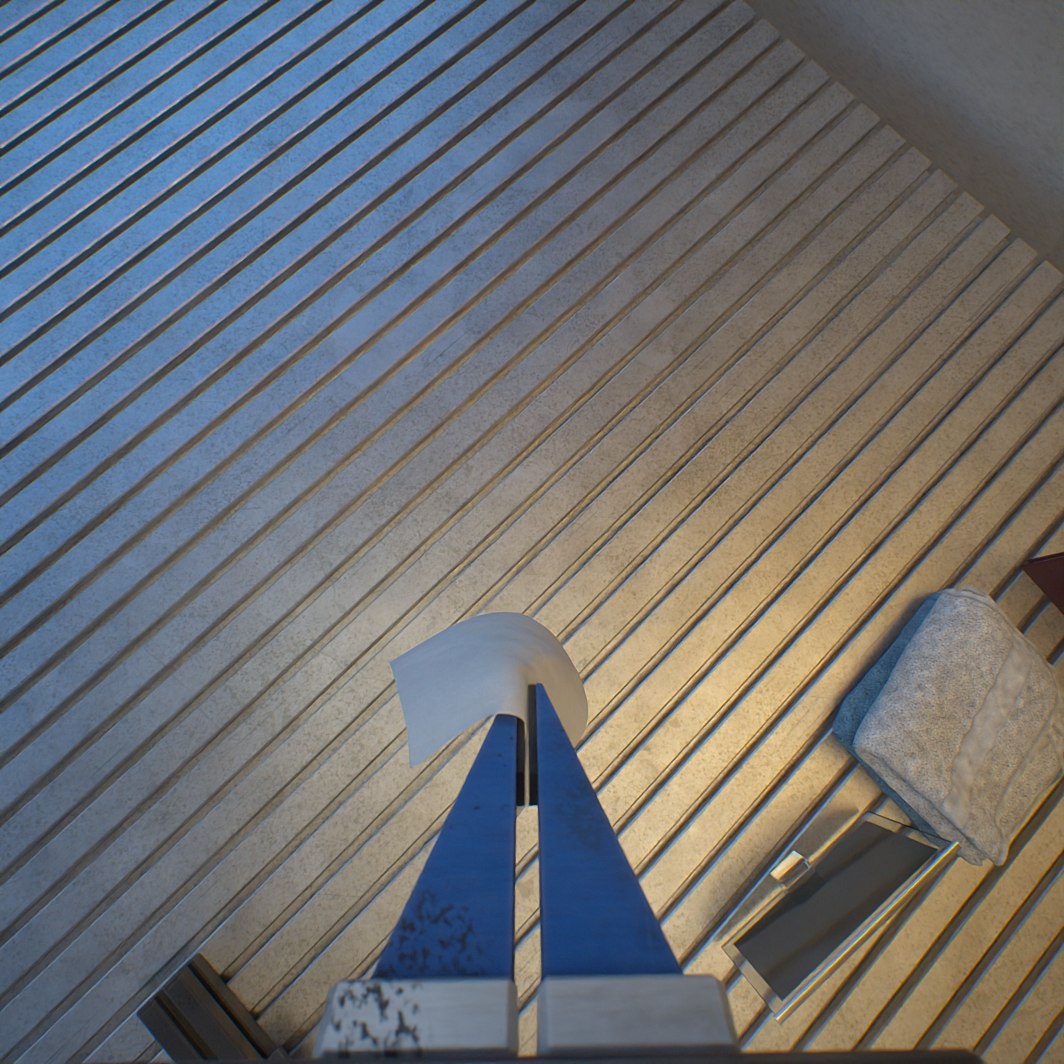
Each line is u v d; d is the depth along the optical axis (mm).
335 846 586
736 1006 577
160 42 741
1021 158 801
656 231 722
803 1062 83
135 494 649
